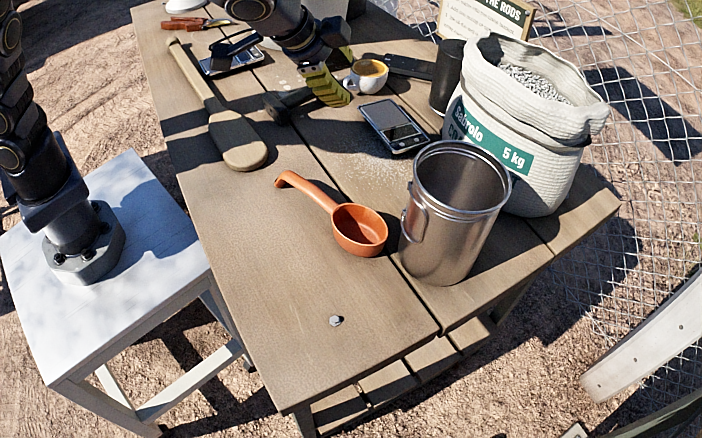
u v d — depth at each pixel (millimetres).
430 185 482
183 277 637
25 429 847
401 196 571
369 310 460
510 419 988
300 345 430
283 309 457
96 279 617
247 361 1018
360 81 691
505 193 398
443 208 381
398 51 837
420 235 422
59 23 2731
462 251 422
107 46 2318
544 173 476
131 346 1092
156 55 826
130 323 576
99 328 564
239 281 478
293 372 409
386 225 495
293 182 532
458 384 1065
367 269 495
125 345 593
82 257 592
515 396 1033
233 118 646
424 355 905
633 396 989
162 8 1015
